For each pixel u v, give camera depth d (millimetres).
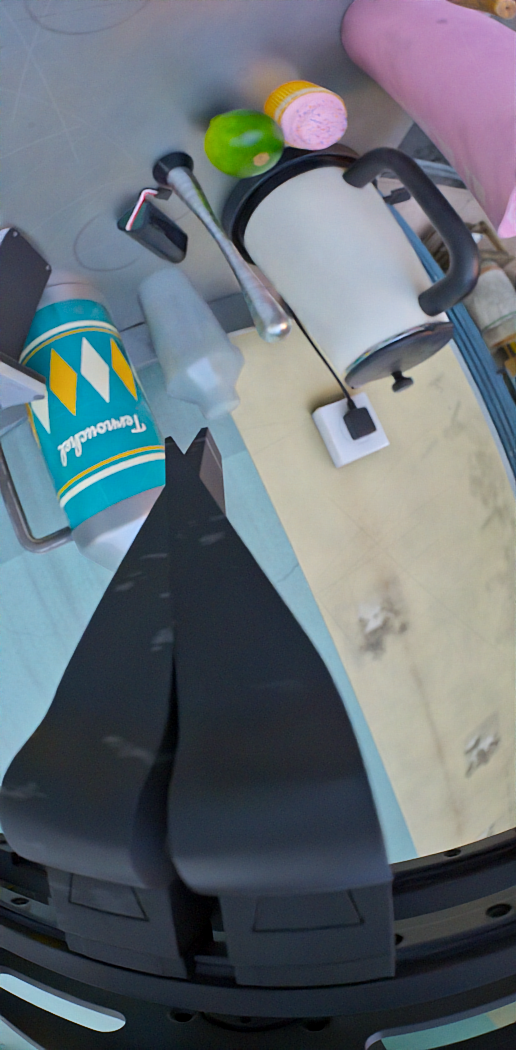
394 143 213
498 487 564
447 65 61
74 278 285
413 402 535
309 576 495
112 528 286
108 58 79
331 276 252
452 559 539
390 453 523
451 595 537
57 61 67
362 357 274
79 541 302
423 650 526
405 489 526
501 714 560
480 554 551
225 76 120
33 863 56
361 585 508
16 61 53
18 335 246
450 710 535
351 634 504
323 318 281
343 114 144
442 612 533
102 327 305
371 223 227
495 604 556
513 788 573
